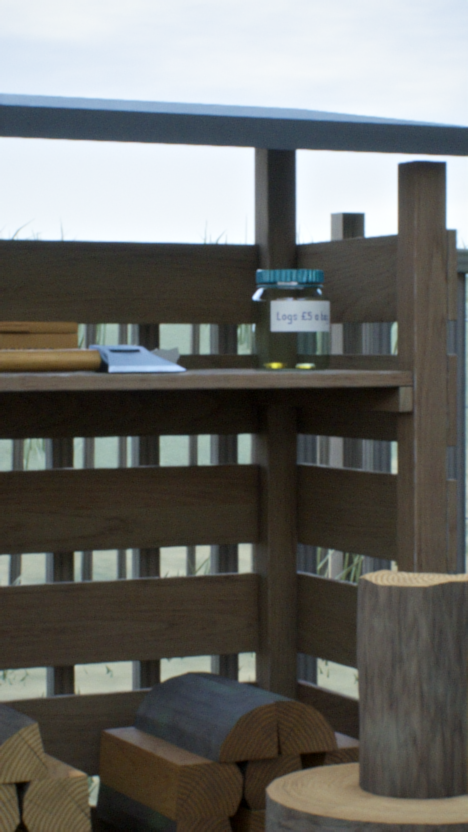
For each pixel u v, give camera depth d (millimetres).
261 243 2844
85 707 2764
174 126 2280
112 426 2769
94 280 2752
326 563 6366
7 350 2373
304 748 2491
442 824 2014
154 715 2613
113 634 2778
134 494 2785
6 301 2702
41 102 2369
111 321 2764
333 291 2753
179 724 2547
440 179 2481
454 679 2126
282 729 2477
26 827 2342
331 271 2757
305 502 2836
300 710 2488
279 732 2476
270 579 2842
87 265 2747
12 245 2703
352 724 2725
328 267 2765
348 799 2119
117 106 2398
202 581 2831
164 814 2447
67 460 2871
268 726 2460
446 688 2121
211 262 2823
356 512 2706
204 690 2579
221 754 2435
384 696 2129
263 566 2855
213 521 2836
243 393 2849
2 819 2324
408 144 2404
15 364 2369
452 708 2124
